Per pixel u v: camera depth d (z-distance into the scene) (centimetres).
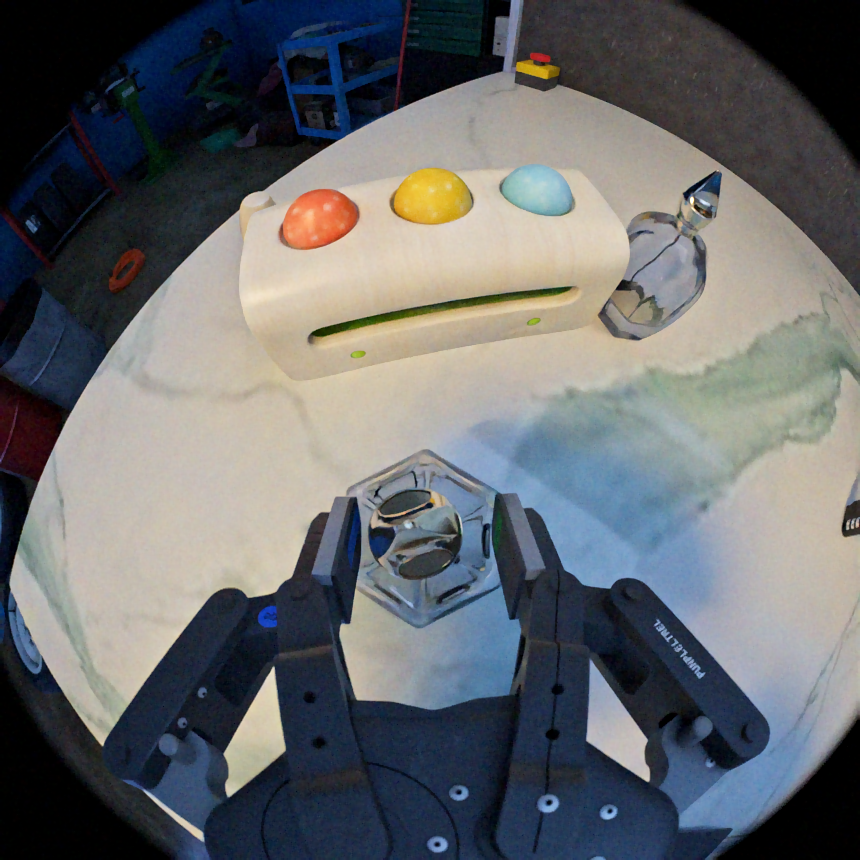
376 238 17.7
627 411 25.5
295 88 109.7
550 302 23.4
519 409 25.4
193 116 191.0
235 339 27.0
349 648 20.4
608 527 22.9
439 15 76.3
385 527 7.6
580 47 37.5
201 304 28.3
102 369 26.3
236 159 154.5
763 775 14.0
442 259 18.2
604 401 25.7
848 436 25.6
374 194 19.0
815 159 24.4
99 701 16.3
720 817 12.9
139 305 119.2
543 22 34.8
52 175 91.9
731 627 20.3
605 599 7.9
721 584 21.4
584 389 26.0
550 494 23.6
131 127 142.7
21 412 74.3
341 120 123.0
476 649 20.5
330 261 17.4
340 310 19.1
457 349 26.7
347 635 20.6
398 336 23.2
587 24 31.2
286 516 22.8
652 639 6.3
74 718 60.4
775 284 32.0
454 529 8.9
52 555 20.2
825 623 19.1
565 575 8.3
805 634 19.1
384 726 5.0
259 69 192.7
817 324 30.7
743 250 33.4
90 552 20.9
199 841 50.1
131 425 24.5
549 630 6.8
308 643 6.4
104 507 22.2
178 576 21.1
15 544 73.4
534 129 39.0
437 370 26.2
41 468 89.2
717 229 34.2
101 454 23.7
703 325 28.5
